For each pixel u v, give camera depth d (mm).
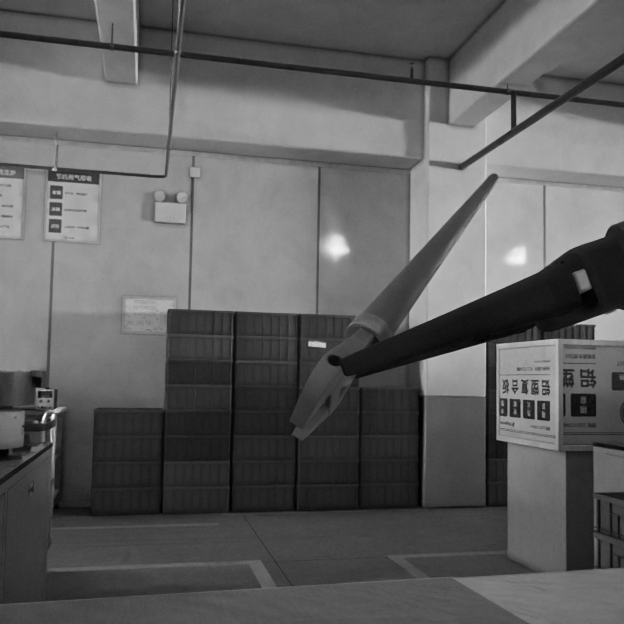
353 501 6152
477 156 6161
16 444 2783
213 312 5975
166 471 5827
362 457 6204
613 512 2892
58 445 6004
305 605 1060
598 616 1036
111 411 5760
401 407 6316
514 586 1182
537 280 346
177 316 5919
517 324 352
